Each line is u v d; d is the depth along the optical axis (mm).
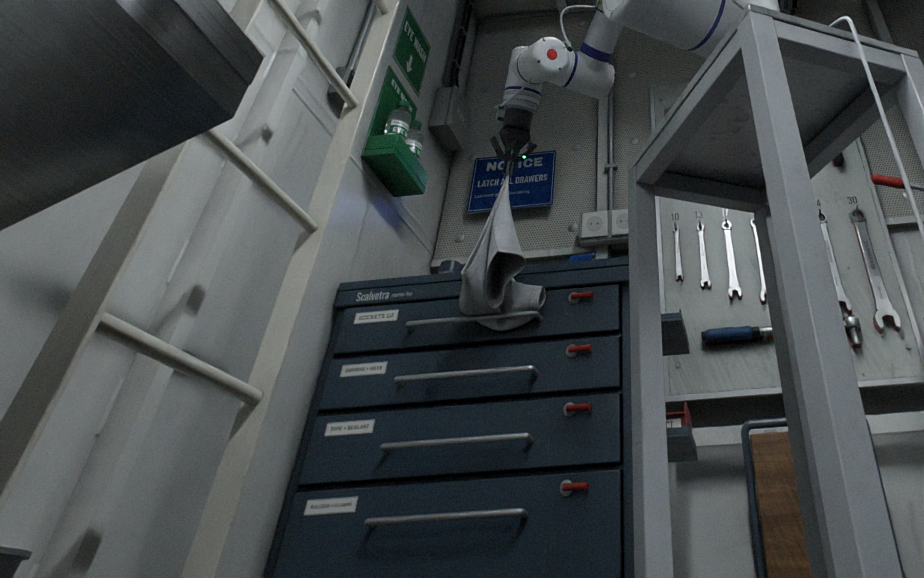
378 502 1295
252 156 1297
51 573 861
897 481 1636
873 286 1838
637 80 2570
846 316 1817
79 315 793
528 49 1716
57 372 748
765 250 1229
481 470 1310
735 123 1139
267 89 1411
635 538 865
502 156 1718
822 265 692
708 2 1165
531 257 2124
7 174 658
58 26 633
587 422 1345
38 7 615
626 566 1193
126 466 957
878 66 981
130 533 1005
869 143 2256
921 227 736
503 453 1326
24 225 901
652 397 960
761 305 1865
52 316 925
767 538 1483
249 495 1255
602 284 1541
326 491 1319
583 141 2407
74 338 773
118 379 1014
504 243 1471
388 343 1504
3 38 606
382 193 1888
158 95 728
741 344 1801
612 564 1185
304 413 1442
